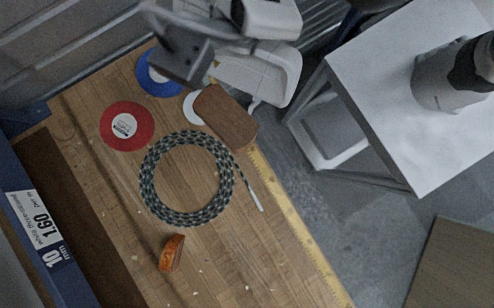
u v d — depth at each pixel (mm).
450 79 442
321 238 1437
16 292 517
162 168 561
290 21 199
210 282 550
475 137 529
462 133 530
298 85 1477
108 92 570
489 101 532
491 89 406
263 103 1474
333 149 1209
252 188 558
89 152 564
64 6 413
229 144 314
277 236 553
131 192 559
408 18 541
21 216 280
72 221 556
